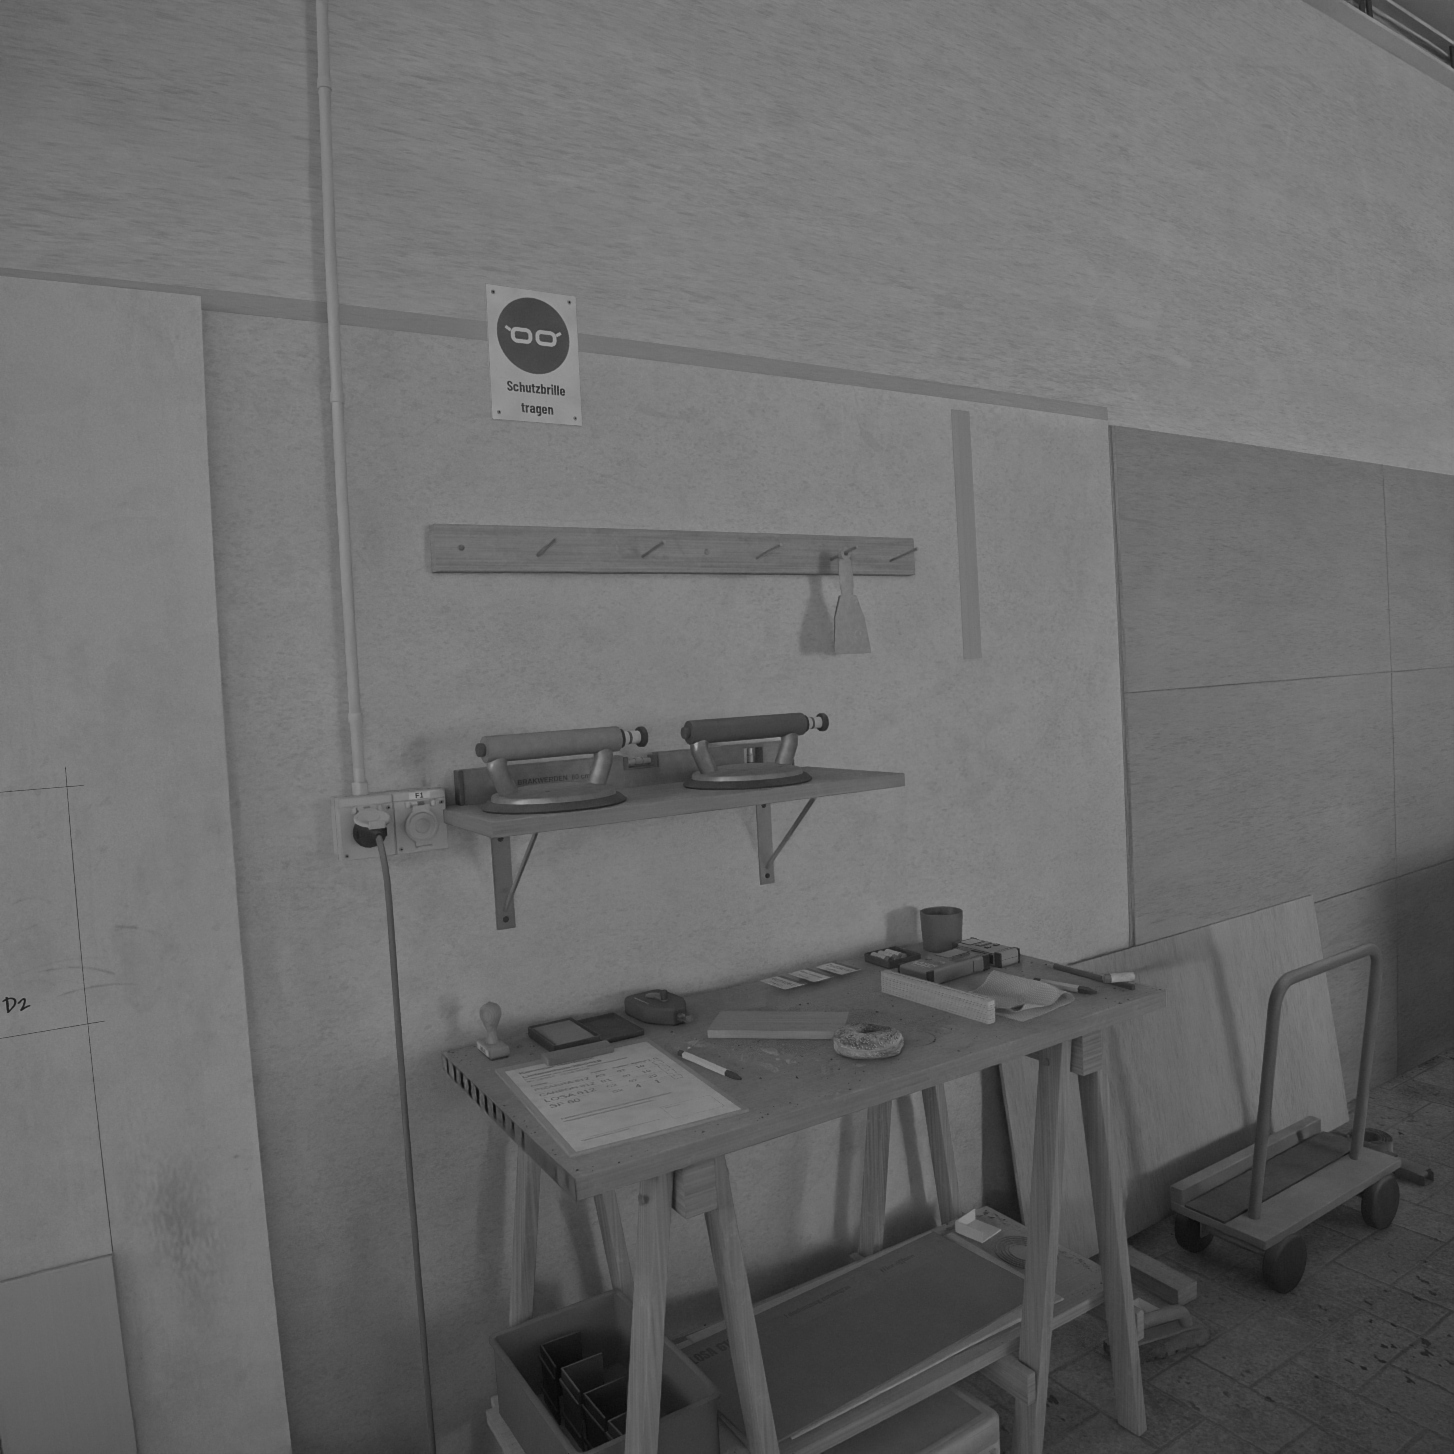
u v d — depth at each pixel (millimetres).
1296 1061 2621
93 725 1305
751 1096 1321
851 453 1972
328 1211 1480
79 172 1313
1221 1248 2223
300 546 1463
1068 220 2292
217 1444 1371
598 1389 1397
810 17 1925
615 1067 1436
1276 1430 1663
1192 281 2527
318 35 1441
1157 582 2427
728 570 1805
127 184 1343
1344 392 2896
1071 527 2289
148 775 1338
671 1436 1300
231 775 1417
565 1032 1564
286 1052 1453
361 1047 1507
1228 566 2575
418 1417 1545
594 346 1697
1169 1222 2348
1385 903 2988
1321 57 2865
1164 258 2470
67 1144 1286
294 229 1456
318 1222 1473
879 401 2007
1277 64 2744
